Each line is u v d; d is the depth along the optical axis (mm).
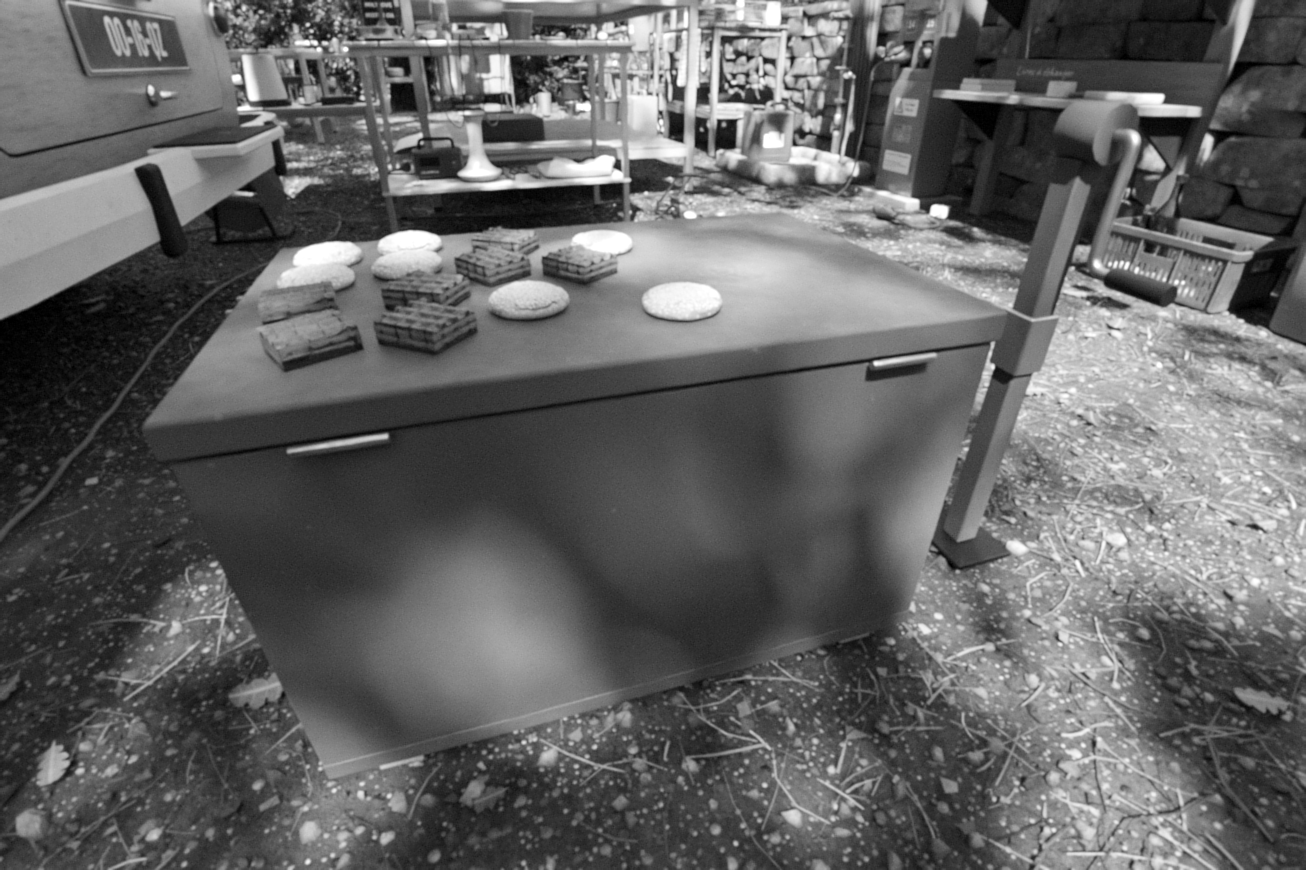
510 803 559
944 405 544
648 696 657
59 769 566
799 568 596
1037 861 508
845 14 3249
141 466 1019
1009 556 841
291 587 434
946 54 2529
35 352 1441
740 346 444
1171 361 1395
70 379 1308
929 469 582
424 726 549
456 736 569
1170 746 600
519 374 404
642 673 604
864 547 611
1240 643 699
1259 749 593
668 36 4454
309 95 2884
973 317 498
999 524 900
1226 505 934
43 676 665
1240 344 1482
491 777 580
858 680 672
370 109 1913
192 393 380
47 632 717
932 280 577
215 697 648
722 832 537
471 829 539
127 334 1531
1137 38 2085
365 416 384
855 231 2418
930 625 737
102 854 511
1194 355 1425
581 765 591
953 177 3011
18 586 778
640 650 586
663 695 657
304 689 485
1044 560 833
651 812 552
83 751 591
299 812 547
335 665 482
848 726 620
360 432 389
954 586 791
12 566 808
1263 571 810
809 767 590
